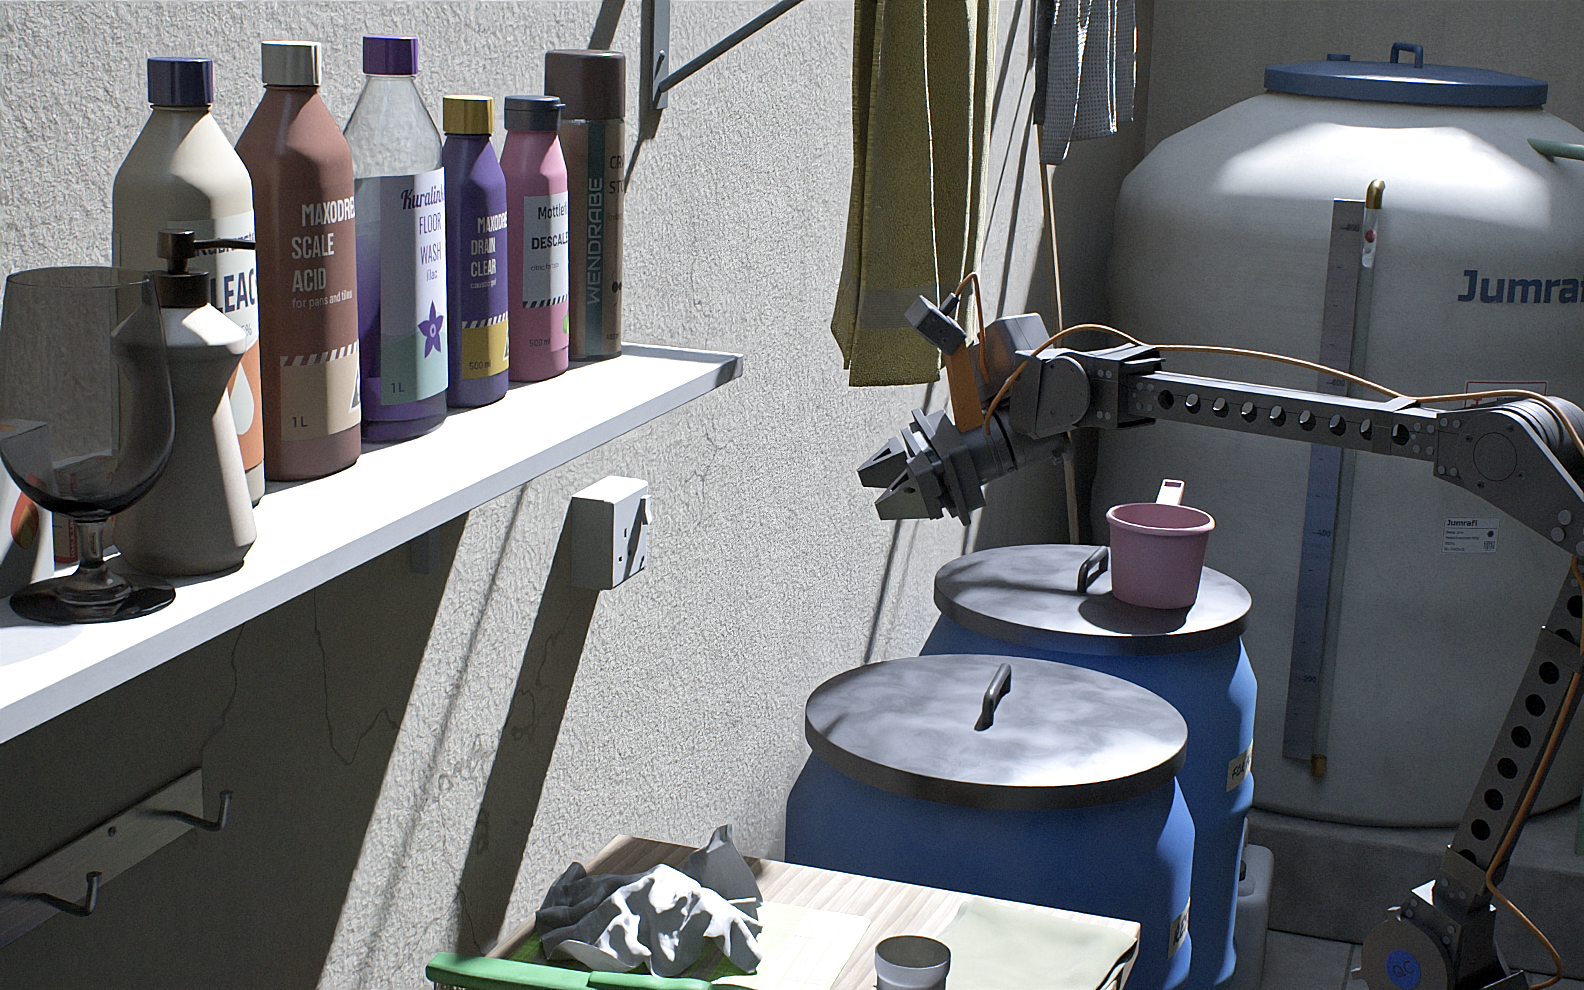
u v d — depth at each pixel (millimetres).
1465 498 3610
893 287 2222
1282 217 3607
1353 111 3740
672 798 2317
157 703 1386
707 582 2348
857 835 2381
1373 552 3646
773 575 2562
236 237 1204
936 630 3043
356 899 1669
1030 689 2574
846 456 2794
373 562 1638
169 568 1112
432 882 1791
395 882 1728
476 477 1343
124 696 1350
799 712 2722
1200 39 4590
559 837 2036
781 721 2655
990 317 3473
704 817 2423
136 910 1387
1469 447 1496
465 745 1823
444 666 1770
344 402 1337
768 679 2588
